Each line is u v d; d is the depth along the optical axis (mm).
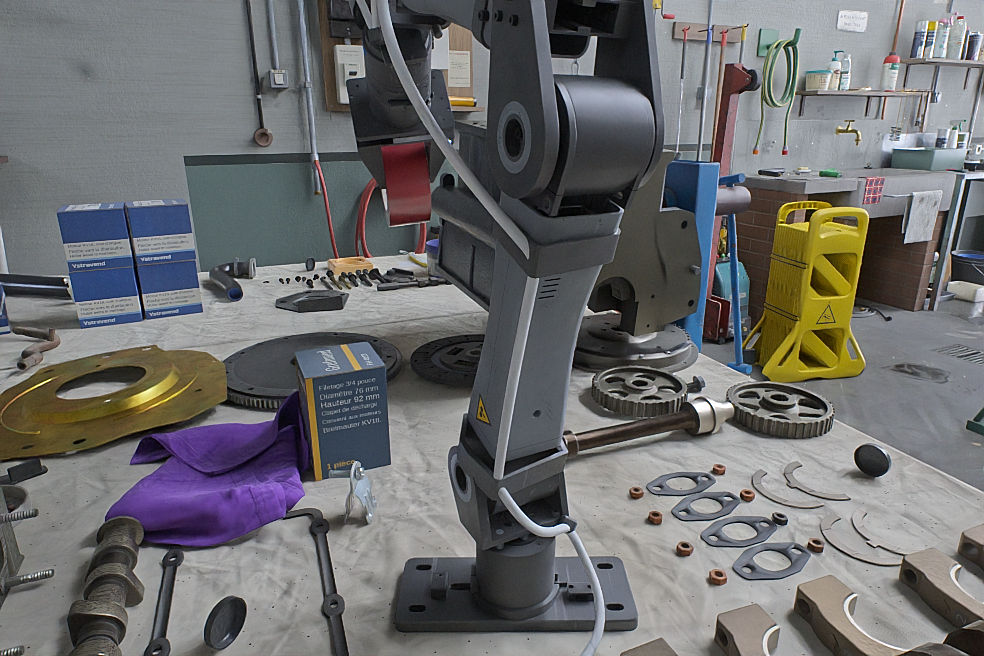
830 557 559
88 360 1004
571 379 946
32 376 954
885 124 4007
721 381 937
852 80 3831
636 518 615
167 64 2300
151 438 742
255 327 1187
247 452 722
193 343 1103
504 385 418
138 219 1185
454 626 476
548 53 303
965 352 3253
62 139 2227
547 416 445
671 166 1097
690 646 465
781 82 3591
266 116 2490
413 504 638
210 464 699
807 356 3023
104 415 807
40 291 1393
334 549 572
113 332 1166
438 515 620
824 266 2719
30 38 2114
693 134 3423
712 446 750
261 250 2620
